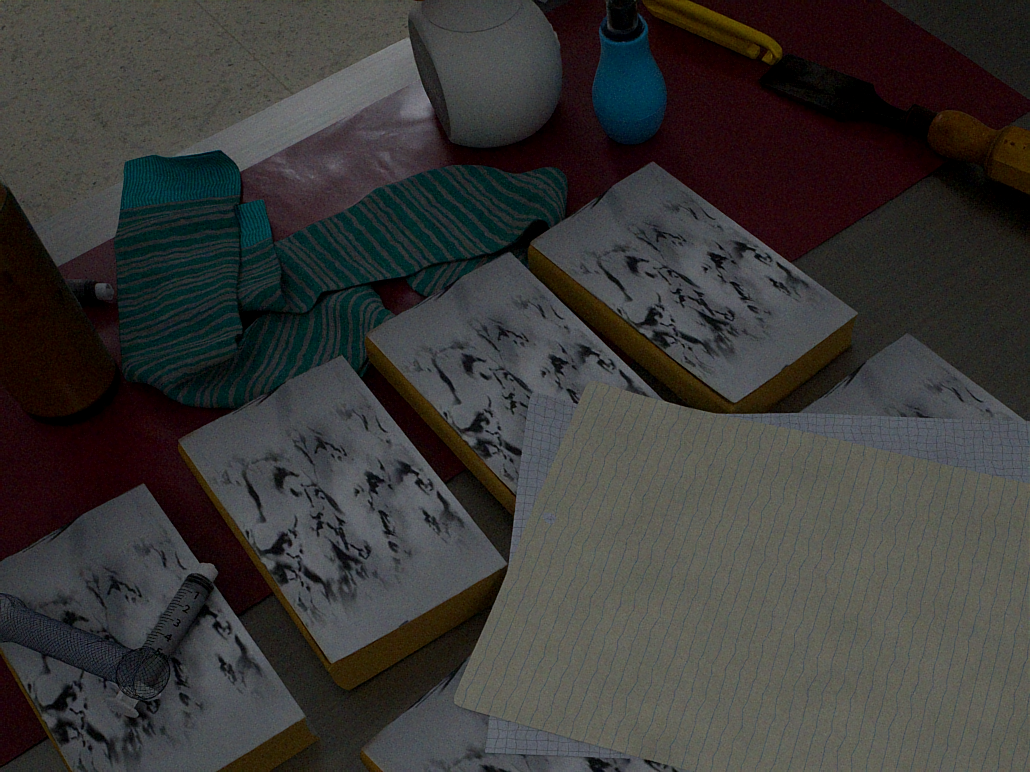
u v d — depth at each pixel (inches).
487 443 24.79
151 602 23.21
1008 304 27.89
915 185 29.82
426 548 23.69
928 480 24.13
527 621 22.79
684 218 27.74
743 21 32.92
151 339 27.73
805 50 32.28
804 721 21.64
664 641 22.51
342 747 22.96
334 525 23.94
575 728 21.74
